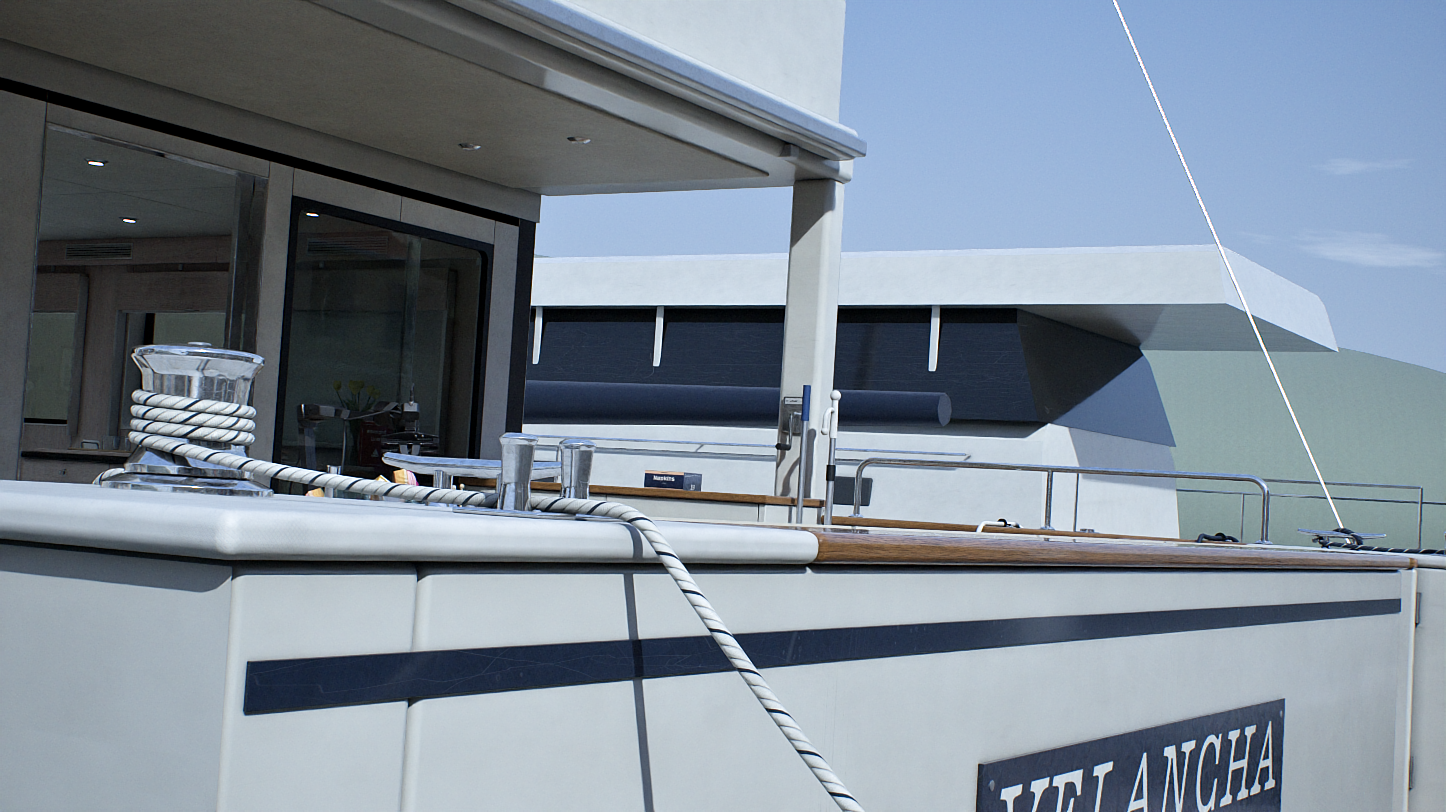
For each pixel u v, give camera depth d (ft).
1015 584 8.075
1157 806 9.766
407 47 17.563
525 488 5.457
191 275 28.664
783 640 6.281
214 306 28.354
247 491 6.259
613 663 5.410
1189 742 10.219
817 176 23.196
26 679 4.466
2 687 4.509
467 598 4.845
